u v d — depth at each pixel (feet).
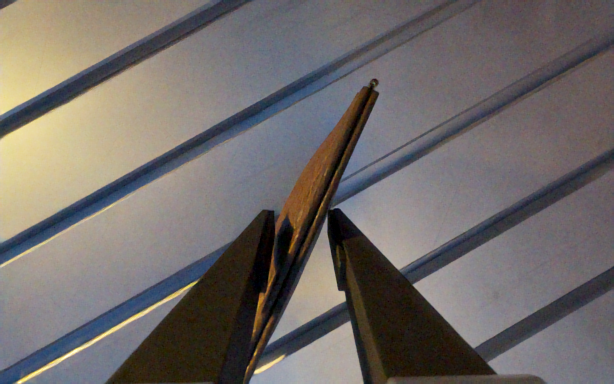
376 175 0.535
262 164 0.490
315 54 0.491
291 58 0.490
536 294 0.506
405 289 0.189
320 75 0.518
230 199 0.489
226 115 0.488
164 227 0.486
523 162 0.503
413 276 0.514
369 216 0.496
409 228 0.498
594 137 0.506
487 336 0.504
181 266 0.487
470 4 0.538
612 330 0.510
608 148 0.507
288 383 0.494
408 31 0.535
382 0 0.494
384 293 0.185
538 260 0.505
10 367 0.483
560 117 0.504
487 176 0.501
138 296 0.490
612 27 0.507
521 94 0.542
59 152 0.480
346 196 0.499
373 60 0.495
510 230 0.503
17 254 0.518
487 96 0.500
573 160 0.506
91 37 0.480
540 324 0.513
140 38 0.482
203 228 0.488
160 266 0.486
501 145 0.502
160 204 0.486
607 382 0.510
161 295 0.526
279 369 0.494
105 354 0.485
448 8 0.537
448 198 0.500
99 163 0.482
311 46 0.491
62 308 0.482
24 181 0.479
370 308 0.172
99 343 0.484
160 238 0.486
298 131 0.491
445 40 0.497
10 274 0.479
